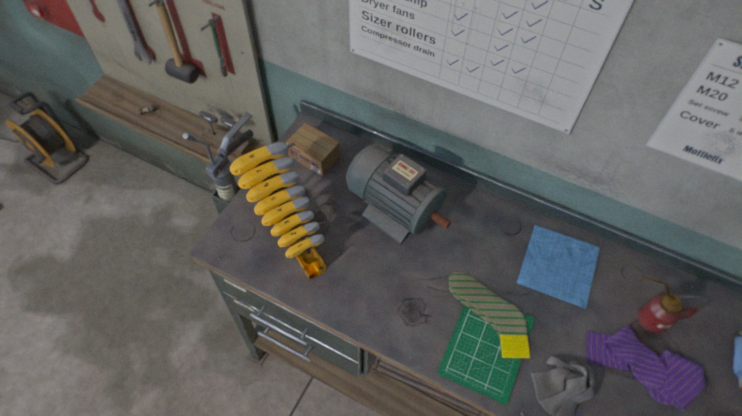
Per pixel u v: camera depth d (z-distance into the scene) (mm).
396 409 2011
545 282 1508
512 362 1393
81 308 2418
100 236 2605
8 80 2901
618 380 1375
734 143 1176
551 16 1152
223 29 1651
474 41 1292
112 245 2581
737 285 1472
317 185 1672
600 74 1210
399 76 1508
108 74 2224
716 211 1345
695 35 1052
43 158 2602
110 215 2666
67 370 2278
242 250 1555
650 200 1418
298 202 1408
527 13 1173
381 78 1548
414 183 1442
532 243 1571
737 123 1138
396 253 1554
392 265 1534
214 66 1822
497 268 1532
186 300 2441
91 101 2159
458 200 1648
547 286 1502
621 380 1375
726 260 1451
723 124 1154
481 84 1380
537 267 1532
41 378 2260
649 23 1076
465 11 1242
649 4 1049
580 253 1556
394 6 1325
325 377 2069
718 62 1062
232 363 2298
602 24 1113
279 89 1818
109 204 2698
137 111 2134
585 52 1178
